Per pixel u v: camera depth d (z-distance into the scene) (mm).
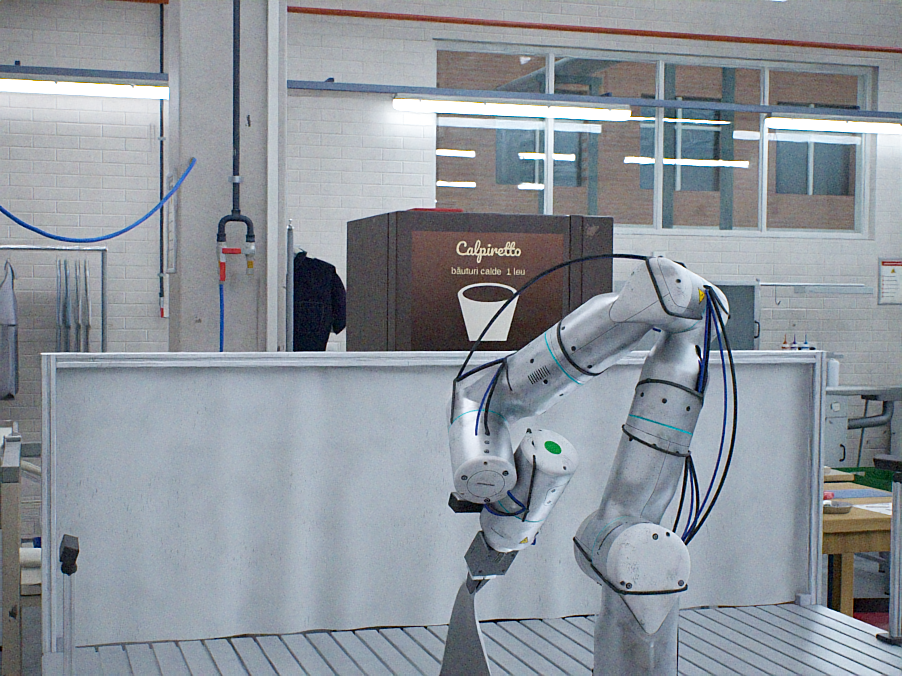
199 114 4302
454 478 2160
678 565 2012
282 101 4374
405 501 3230
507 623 3272
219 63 4313
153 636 3078
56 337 7572
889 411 9092
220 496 3100
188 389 3078
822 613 3405
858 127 9277
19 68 7771
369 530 3207
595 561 2075
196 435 3086
